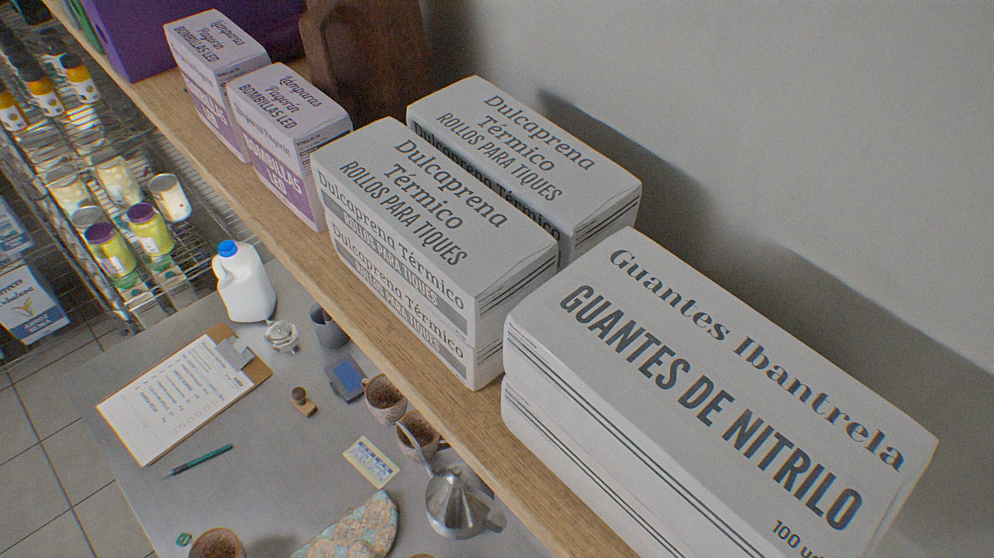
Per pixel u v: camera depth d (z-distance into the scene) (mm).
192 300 1889
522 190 477
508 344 399
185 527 1238
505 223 454
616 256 414
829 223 462
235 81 577
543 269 450
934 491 516
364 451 1352
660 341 371
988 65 338
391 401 1425
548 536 429
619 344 368
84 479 2206
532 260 432
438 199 468
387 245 469
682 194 557
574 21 546
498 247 438
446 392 499
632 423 335
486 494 1220
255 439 1365
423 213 458
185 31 634
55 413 2368
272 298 1575
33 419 2349
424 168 491
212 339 1527
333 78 583
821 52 402
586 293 393
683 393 348
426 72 651
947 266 412
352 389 1433
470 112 541
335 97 595
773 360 364
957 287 414
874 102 394
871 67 384
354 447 1357
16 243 2121
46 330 2391
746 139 478
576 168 496
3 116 1260
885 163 408
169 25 641
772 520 303
